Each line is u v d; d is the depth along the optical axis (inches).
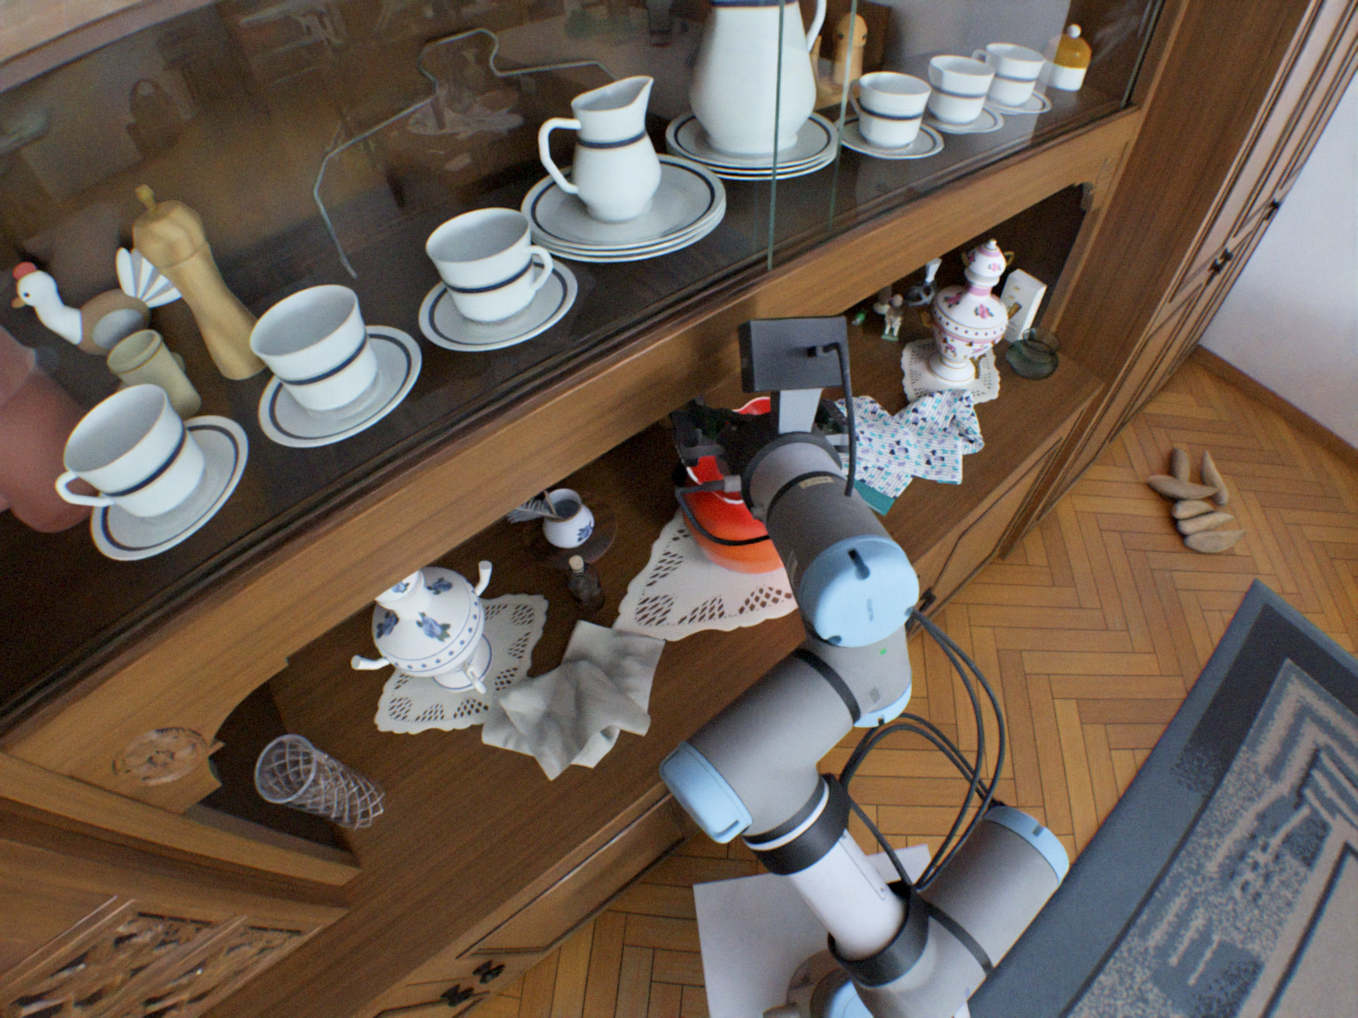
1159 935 40.88
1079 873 44.31
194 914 16.34
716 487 17.39
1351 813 44.23
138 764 13.05
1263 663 53.44
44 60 5.61
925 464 36.69
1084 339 40.86
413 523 15.05
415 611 24.65
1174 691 52.84
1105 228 35.32
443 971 26.01
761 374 15.60
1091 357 41.17
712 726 14.59
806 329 15.58
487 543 34.50
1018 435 38.28
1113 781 48.59
